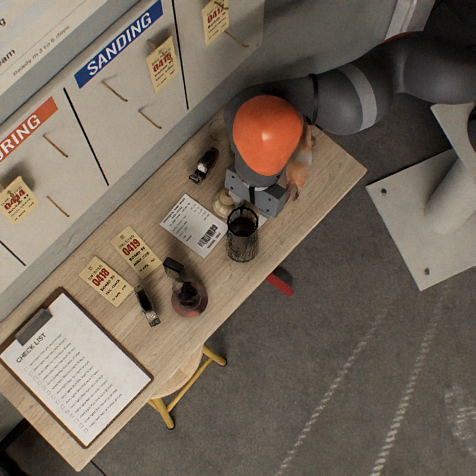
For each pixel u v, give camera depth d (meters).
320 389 2.693
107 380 1.767
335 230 2.856
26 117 1.224
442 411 2.670
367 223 2.863
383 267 2.816
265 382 2.700
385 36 2.553
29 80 1.190
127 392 1.760
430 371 2.710
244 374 2.708
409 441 2.642
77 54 1.248
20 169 1.329
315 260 2.824
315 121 1.535
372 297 2.785
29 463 2.620
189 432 2.652
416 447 2.636
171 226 1.873
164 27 1.374
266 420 2.663
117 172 1.681
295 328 2.754
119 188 1.811
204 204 1.891
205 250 1.856
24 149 1.291
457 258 2.812
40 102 1.225
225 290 1.831
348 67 1.509
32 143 1.298
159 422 2.661
